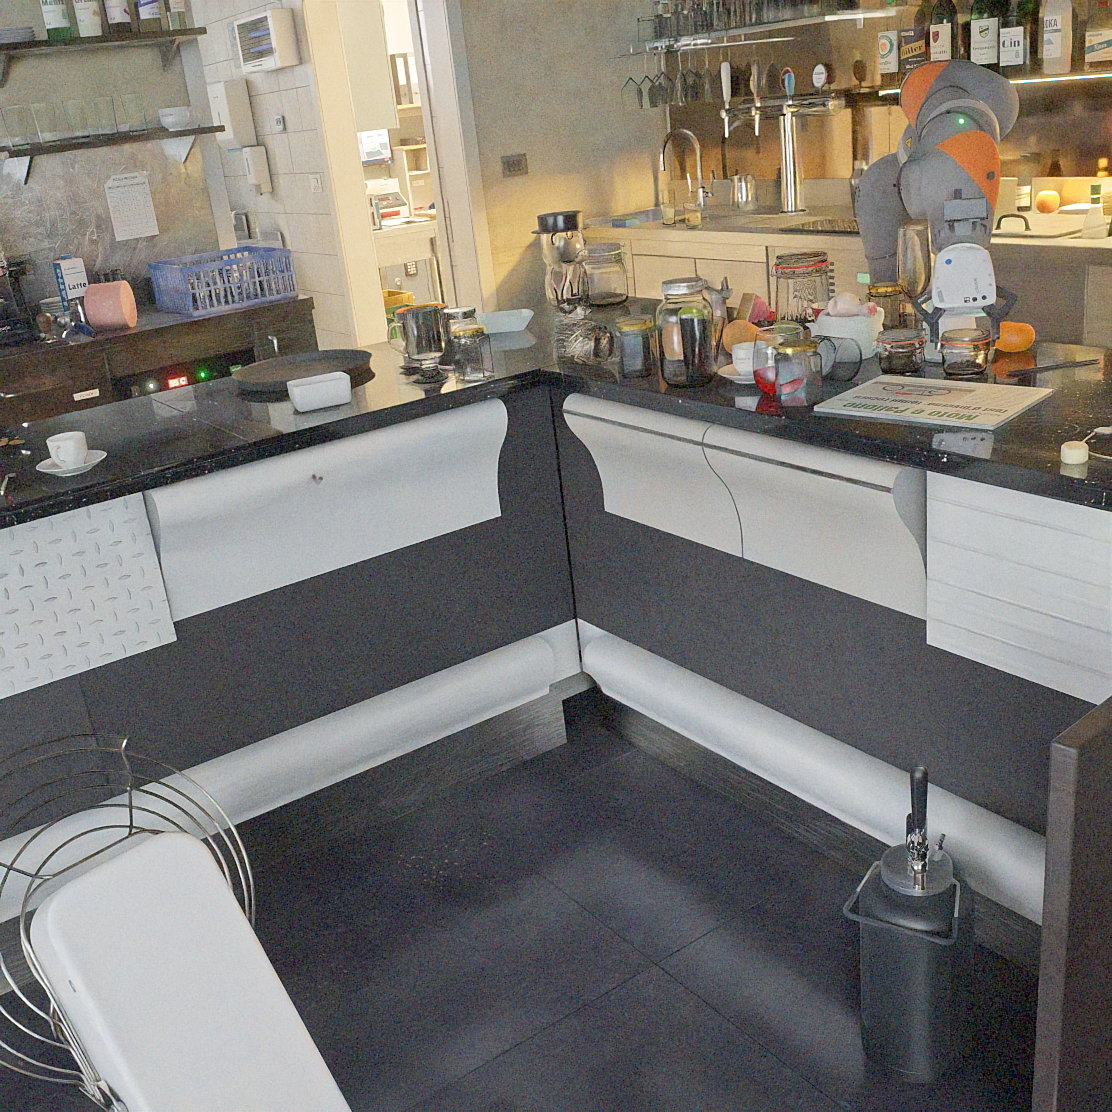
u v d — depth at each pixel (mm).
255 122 6368
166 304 3869
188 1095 1008
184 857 1082
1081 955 1200
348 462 2176
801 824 2387
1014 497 1601
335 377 2322
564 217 2768
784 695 2161
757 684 2216
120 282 3573
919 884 1633
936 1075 1792
